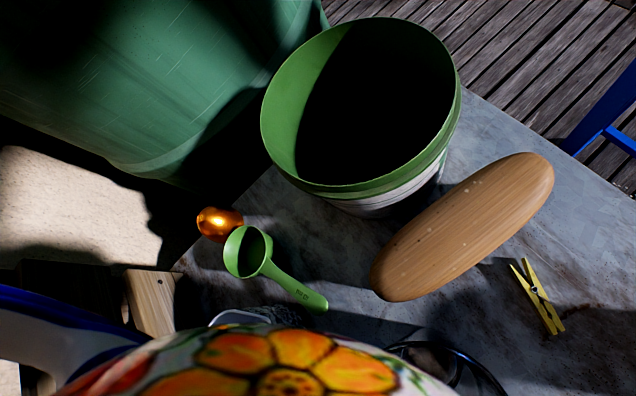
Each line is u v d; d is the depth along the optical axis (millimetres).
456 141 309
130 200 547
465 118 313
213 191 535
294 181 230
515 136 286
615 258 222
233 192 547
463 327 253
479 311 252
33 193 362
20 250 294
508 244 260
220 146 397
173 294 348
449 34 1353
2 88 229
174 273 380
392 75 295
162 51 265
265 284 344
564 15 1151
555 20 1161
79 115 285
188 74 299
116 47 239
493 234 196
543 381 216
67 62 229
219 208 338
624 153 917
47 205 369
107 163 569
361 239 317
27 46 198
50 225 352
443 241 207
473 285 261
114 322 53
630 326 204
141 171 416
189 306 356
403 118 277
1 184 328
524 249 253
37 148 425
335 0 1745
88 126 304
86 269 268
